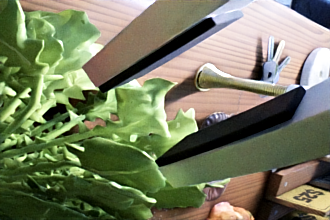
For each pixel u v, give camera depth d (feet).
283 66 1.121
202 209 0.851
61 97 0.462
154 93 0.384
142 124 0.385
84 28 0.429
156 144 0.430
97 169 0.258
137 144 0.426
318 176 1.380
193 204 0.313
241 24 0.946
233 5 0.196
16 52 0.312
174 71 0.760
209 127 0.241
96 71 0.227
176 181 0.207
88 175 0.348
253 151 0.175
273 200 1.086
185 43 0.196
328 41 1.450
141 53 0.204
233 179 0.955
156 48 0.198
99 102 0.509
